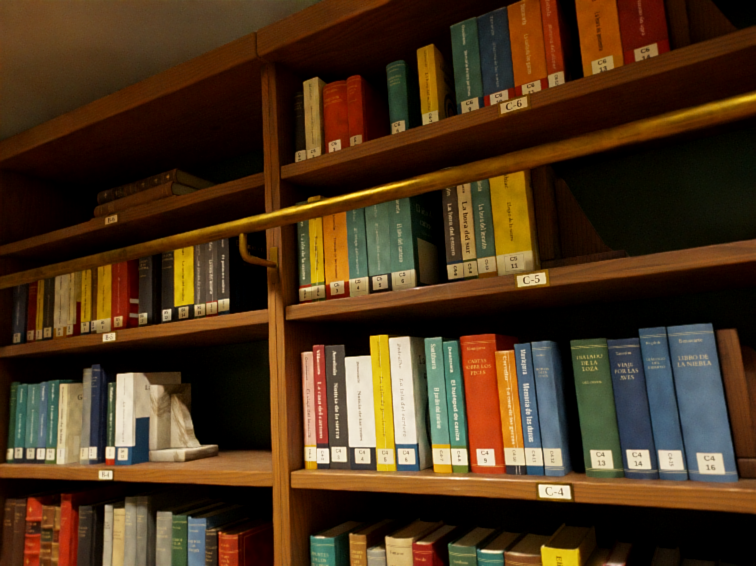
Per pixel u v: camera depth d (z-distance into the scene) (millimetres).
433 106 886
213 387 1370
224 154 1399
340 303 891
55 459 1243
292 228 991
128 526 1109
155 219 1165
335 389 916
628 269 692
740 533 837
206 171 1467
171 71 1099
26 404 1318
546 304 929
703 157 914
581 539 771
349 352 930
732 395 681
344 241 941
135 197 1234
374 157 907
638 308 934
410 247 878
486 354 803
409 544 831
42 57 1403
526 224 793
